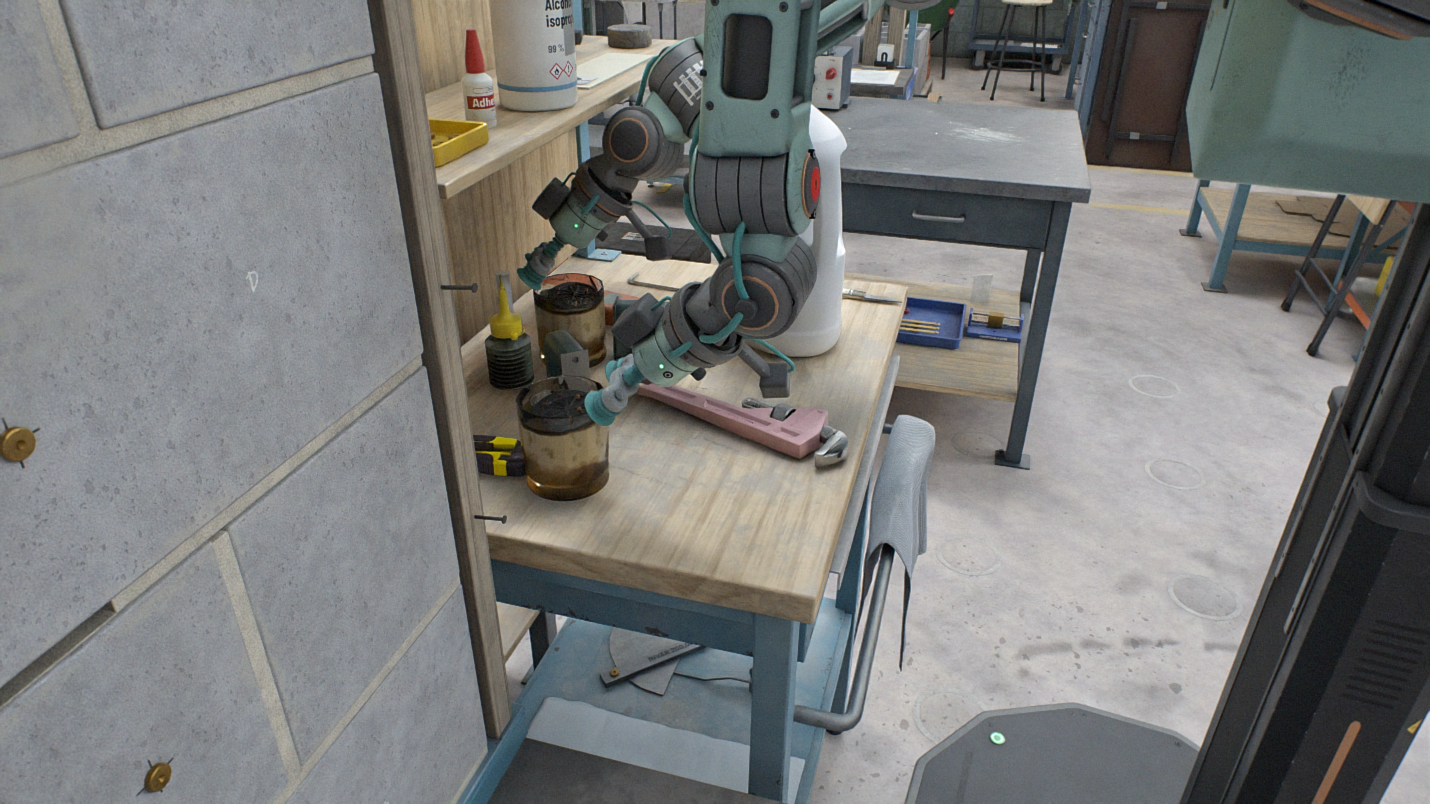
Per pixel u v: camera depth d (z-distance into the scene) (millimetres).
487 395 1042
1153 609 2010
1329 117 616
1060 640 1928
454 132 783
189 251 453
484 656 823
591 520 844
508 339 1026
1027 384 2376
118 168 409
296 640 574
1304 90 614
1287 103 622
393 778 709
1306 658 871
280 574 551
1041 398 2809
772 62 604
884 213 2262
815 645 1492
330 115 535
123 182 412
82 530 418
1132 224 4194
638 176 964
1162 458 2525
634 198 4477
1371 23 494
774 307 683
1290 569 956
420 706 732
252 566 527
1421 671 816
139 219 423
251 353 502
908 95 5139
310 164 525
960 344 2668
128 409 432
